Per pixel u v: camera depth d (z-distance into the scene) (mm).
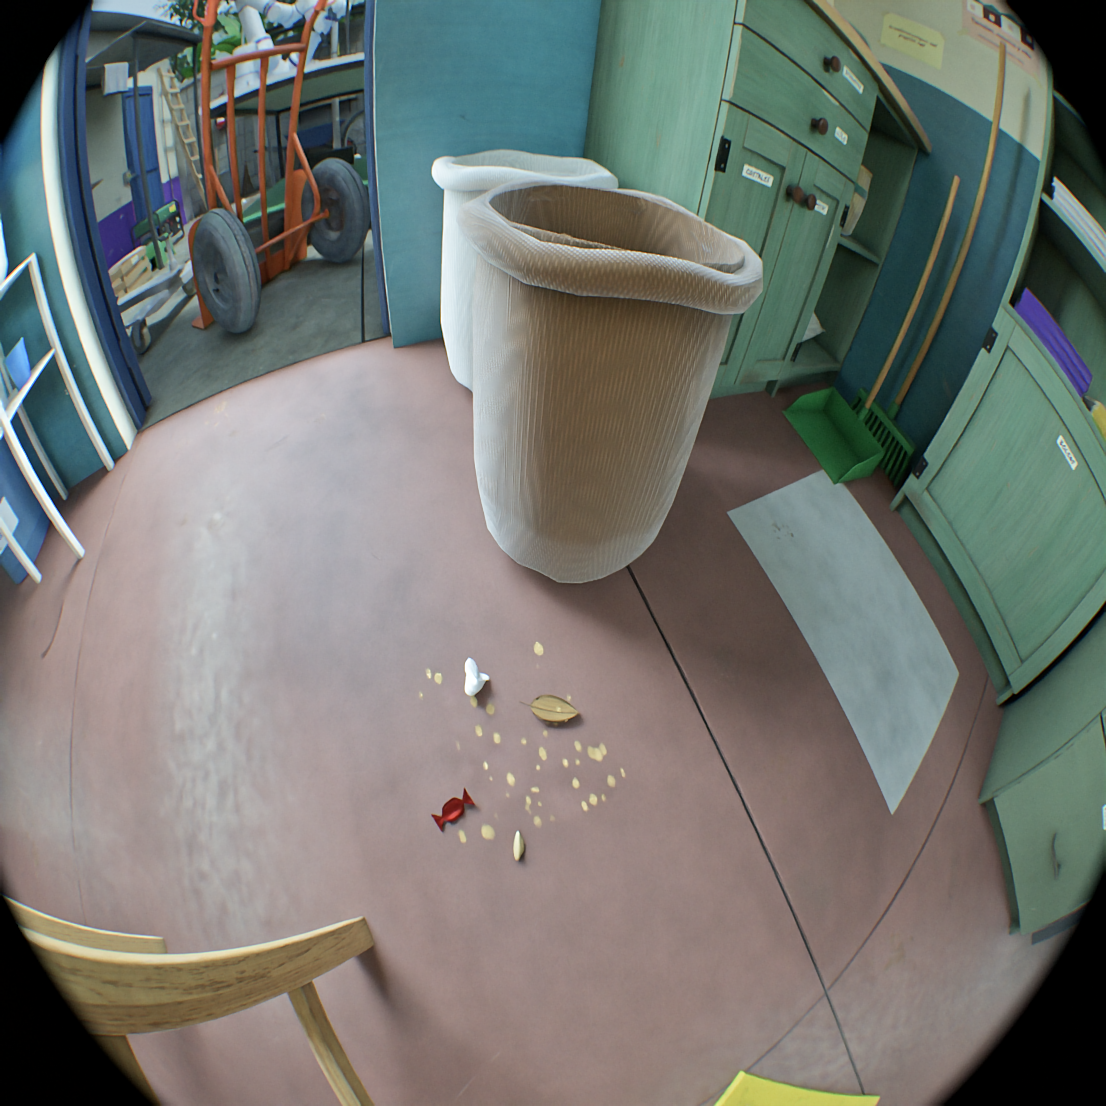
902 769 419
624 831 400
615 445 386
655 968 297
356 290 1160
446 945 302
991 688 486
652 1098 179
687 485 747
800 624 584
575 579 549
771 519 720
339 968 255
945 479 613
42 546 412
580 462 401
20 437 316
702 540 671
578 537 473
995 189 315
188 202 2992
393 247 767
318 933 203
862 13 376
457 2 429
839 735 468
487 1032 240
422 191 708
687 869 371
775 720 487
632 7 440
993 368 418
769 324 779
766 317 748
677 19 378
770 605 603
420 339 957
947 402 726
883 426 871
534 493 446
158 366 894
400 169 652
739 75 358
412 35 452
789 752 458
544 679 507
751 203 542
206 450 679
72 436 487
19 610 285
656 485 447
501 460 448
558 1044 237
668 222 457
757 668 536
